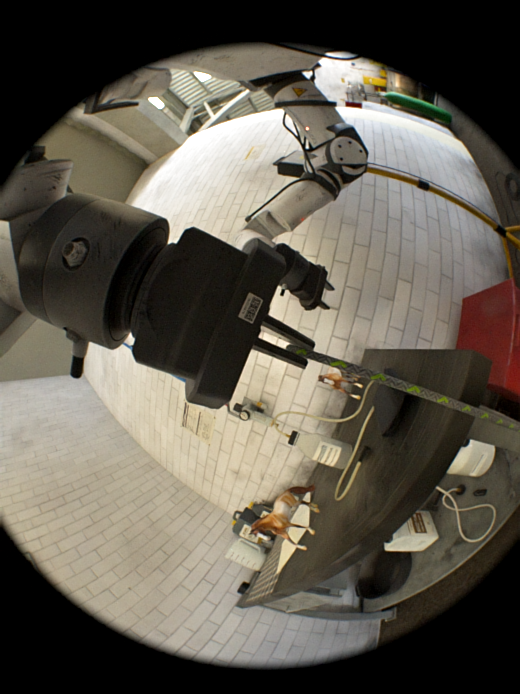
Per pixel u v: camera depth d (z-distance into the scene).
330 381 0.508
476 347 0.351
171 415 1.073
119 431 1.300
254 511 0.772
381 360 0.413
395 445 0.201
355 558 0.136
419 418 0.169
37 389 0.975
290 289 0.377
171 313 0.082
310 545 0.264
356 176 0.190
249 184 0.818
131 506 0.696
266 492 0.853
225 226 0.880
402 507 0.122
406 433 0.186
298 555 0.276
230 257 0.089
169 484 1.029
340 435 0.570
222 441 0.933
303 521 0.433
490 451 0.248
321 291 0.400
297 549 0.312
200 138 1.004
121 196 1.386
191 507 0.907
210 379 0.096
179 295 0.082
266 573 0.360
